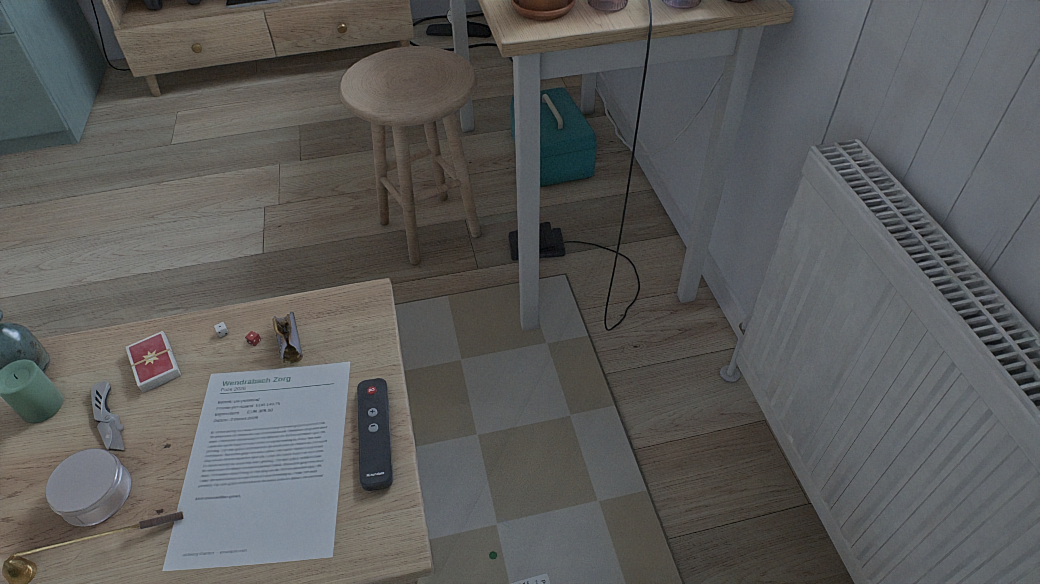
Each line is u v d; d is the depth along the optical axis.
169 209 1.930
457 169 1.666
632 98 2.019
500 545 1.263
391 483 0.895
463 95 1.474
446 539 1.272
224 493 0.894
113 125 2.224
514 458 1.384
